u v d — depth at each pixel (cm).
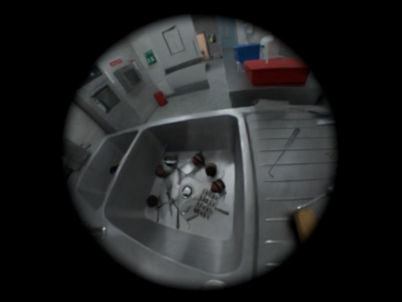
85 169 53.7
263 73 39.6
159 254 17.2
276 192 18.7
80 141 111.6
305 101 41.5
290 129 26.1
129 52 173.3
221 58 558.2
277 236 13.9
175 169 58.4
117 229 22.7
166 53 194.0
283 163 21.3
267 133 28.0
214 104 208.6
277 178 20.2
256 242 14.5
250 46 63.7
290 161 21.2
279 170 21.1
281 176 20.1
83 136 115.9
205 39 500.5
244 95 48.7
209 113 41.1
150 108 270.7
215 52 572.7
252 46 63.8
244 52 70.1
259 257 12.9
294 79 36.8
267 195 19.1
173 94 305.6
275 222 15.5
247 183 21.5
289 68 33.0
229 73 67.5
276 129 27.7
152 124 51.4
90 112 117.2
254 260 12.6
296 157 21.1
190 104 240.7
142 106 241.2
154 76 254.4
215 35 472.7
